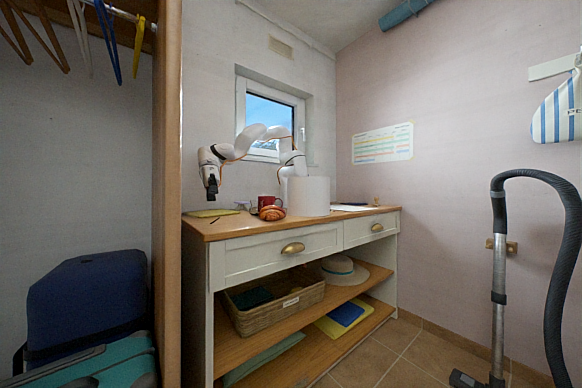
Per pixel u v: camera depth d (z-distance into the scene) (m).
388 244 1.213
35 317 0.473
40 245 0.642
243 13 1.096
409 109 1.155
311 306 0.832
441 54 1.034
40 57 0.646
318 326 1.011
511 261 0.836
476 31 0.927
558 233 0.743
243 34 1.095
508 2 0.847
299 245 0.661
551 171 0.756
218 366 0.554
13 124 0.612
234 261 0.546
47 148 0.654
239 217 0.750
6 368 0.599
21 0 0.604
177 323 0.392
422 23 1.104
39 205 0.642
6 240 0.602
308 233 0.710
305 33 1.387
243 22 1.096
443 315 1.022
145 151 0.817
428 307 1.075
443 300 1.022
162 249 0.433
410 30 1.153
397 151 1.205
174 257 0.389
